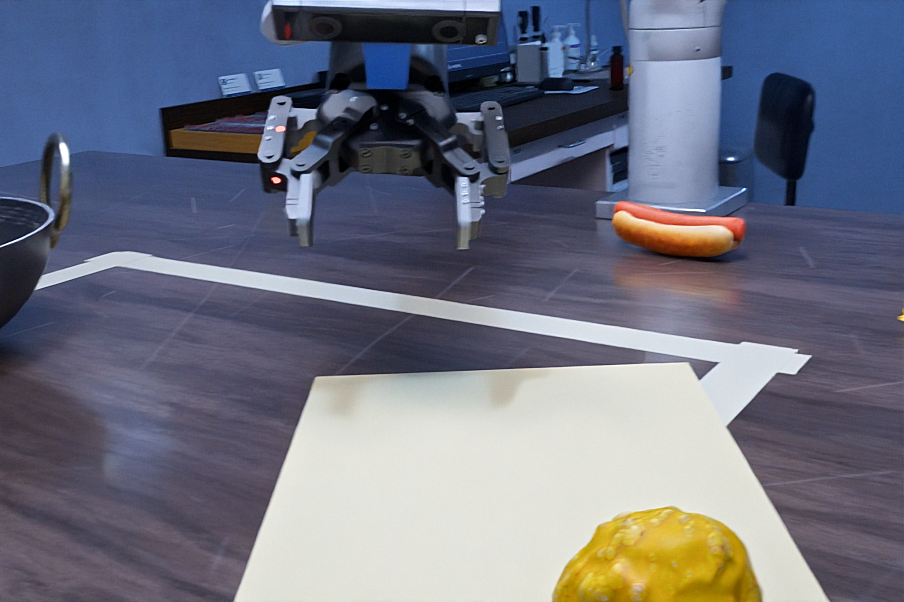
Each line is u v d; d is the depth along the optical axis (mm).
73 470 577
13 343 792
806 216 1074
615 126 3038
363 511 509
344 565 463
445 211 1171
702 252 920
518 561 460
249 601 439
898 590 435
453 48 3023
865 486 521
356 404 638
